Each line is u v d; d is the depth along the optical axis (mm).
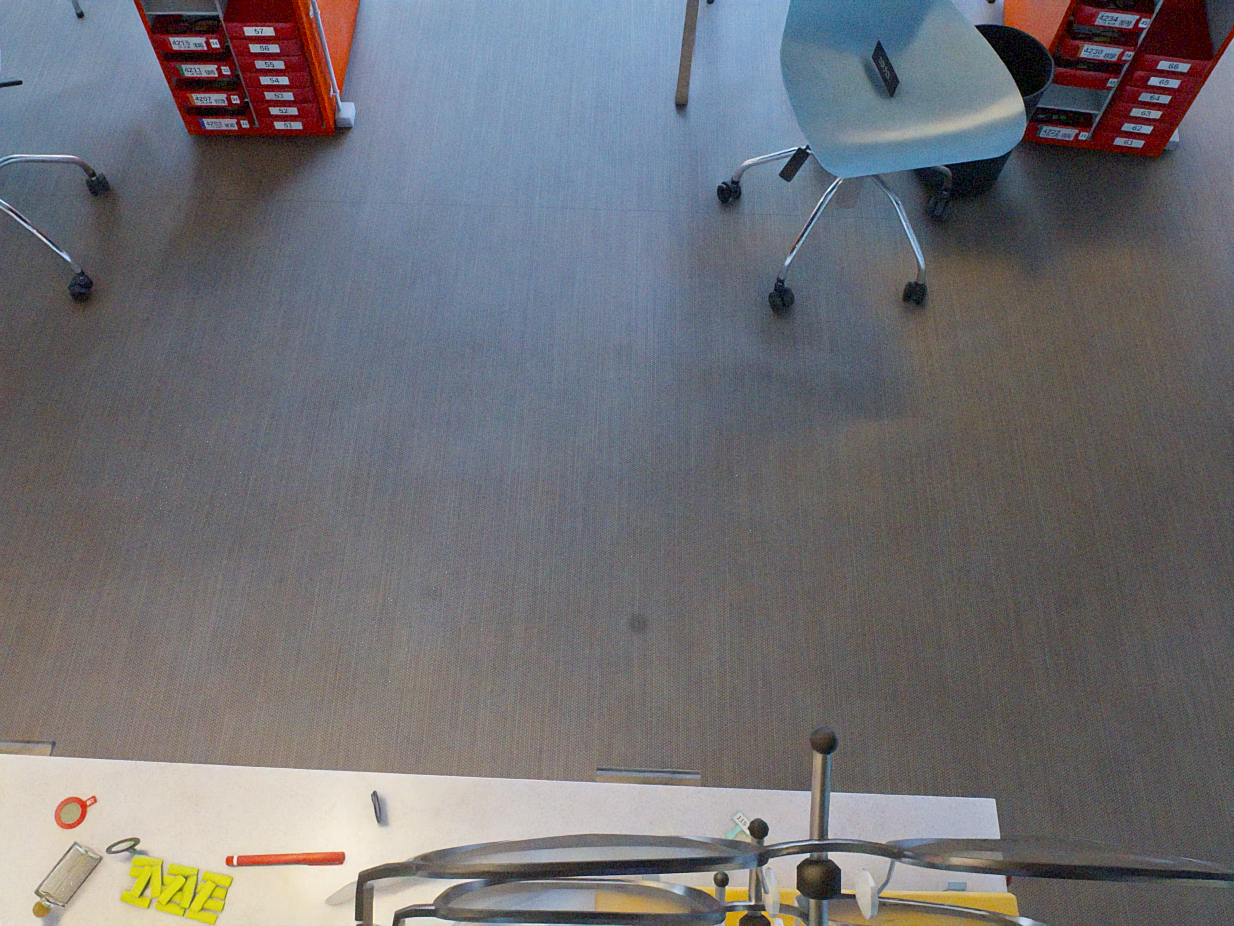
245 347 2501
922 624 2178
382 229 2670
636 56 2965
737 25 3026
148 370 2470
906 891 1148
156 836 1239
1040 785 2026
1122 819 1996
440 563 2241
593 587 2216
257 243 2649
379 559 2245
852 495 2318
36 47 2991
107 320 2538
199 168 2769
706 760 2048
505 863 140
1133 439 2385
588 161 2778
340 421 2405
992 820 1249
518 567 2237
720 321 2536
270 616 2185
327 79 2733
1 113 2868
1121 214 2696
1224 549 2258
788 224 2678
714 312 2548
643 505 2306
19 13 3060
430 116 2856
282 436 2387
